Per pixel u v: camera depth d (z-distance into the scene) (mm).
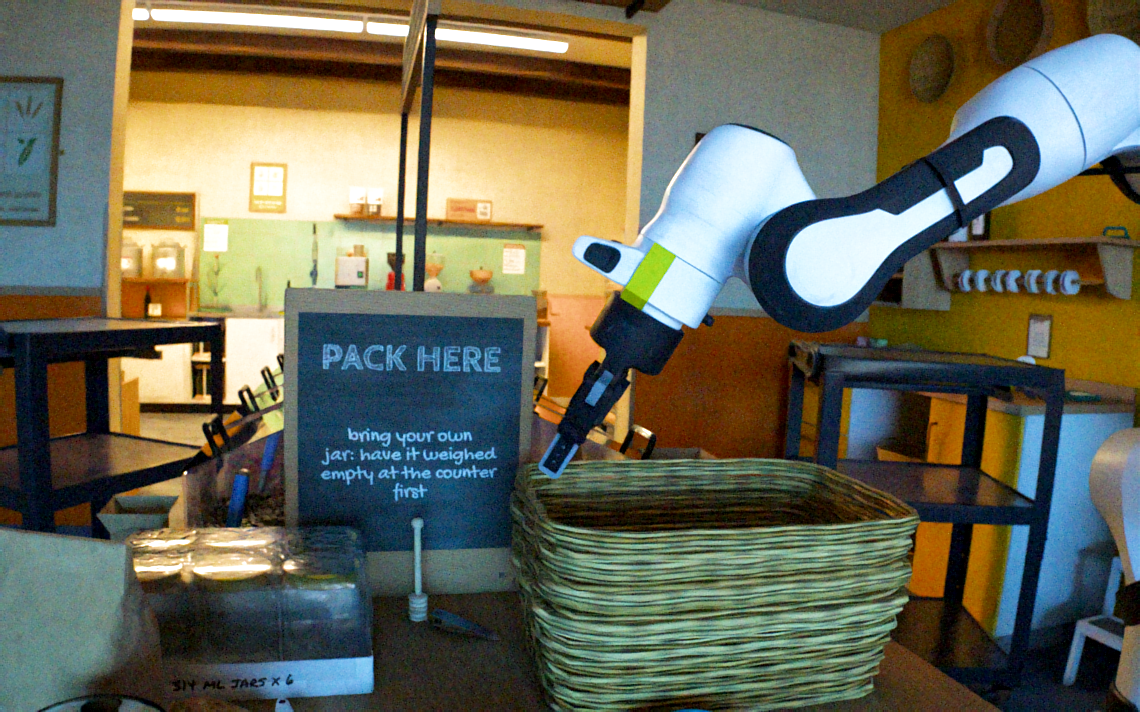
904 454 3350
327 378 803
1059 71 585
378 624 773
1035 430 2404
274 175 6903
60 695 346
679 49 3696
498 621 801
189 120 6652
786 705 631
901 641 2215
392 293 813
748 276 640
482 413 852
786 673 623
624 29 3713
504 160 7485
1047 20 2841
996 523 1972
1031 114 576
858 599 627
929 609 2461
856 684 649
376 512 831
